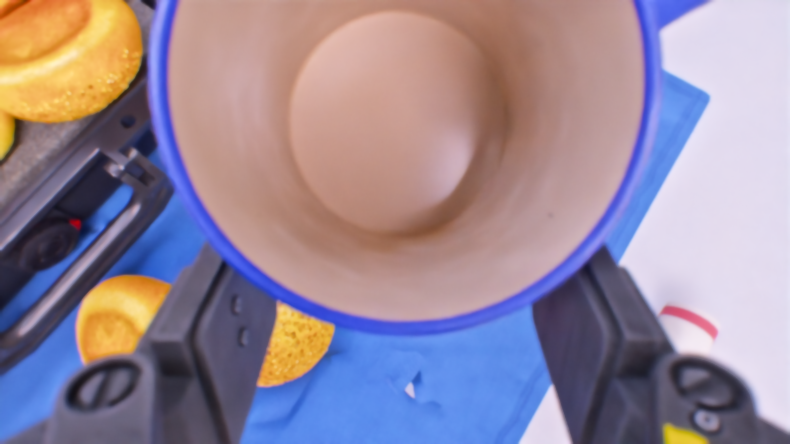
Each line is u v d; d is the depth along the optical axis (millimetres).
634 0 81
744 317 298
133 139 258
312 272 100
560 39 112
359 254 134
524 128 153
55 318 275
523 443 278
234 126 113
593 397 83
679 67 343
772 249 310
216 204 88
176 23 81
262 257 90
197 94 92
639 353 76
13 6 245
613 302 81
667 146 326
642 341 75
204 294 83
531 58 135
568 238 91
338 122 171
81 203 282
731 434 64
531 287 86
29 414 277
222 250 82
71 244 278
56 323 275
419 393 282
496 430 278
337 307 87
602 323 79
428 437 277
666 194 318
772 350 293
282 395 277
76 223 281
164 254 302
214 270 88
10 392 280
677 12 94
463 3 146
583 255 84
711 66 344
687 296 301
